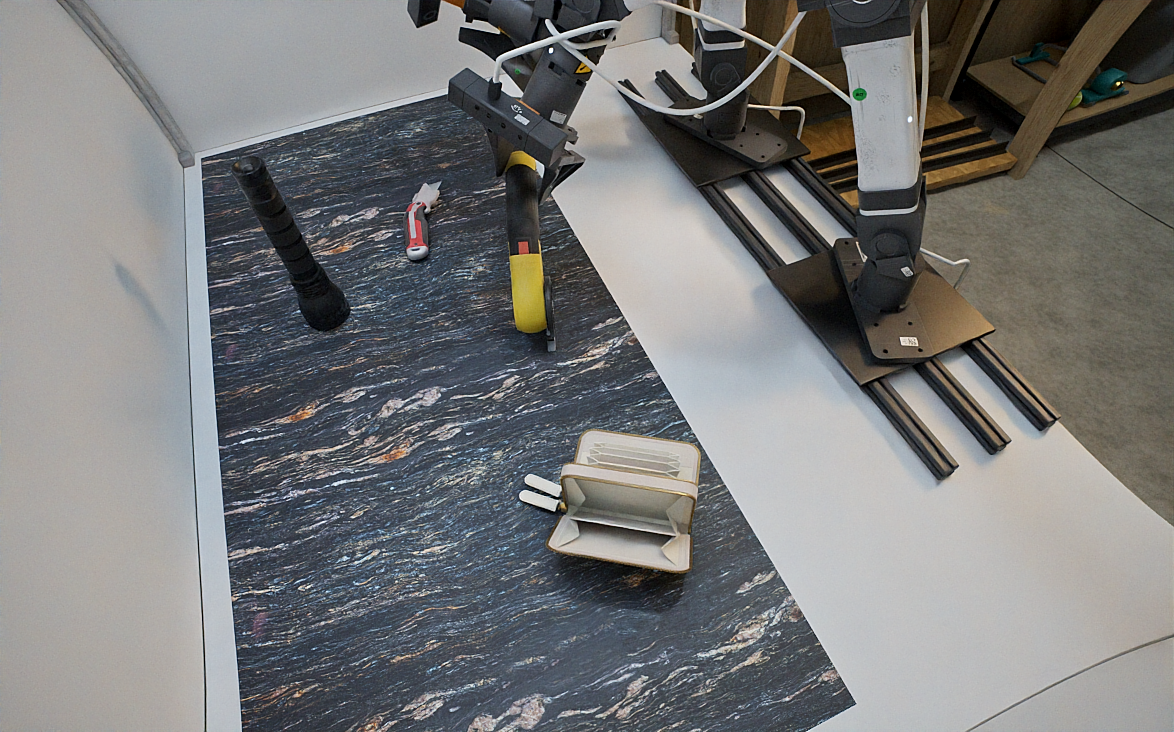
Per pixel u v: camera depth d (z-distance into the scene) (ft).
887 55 1.773
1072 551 2.018
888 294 2.400
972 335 2.440
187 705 1.733
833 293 2.584
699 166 3.099
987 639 1.867
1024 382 2.329
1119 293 6.235
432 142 3.408
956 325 2.471
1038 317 6.074
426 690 1.823
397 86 3.613
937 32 7.654
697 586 1.982
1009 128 7.923
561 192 3.142
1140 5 5.902
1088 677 1.679
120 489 1.773
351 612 1.958
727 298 2.699
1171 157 7.438
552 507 2.114
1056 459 2.213
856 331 2.464
